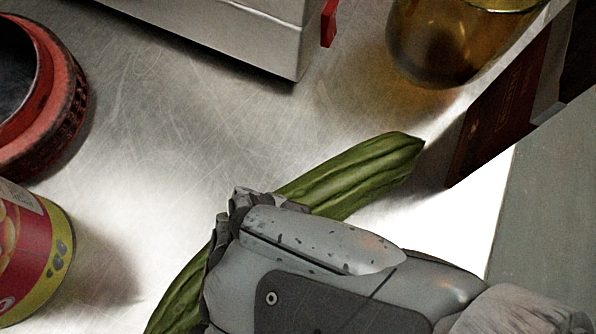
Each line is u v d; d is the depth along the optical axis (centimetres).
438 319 6.9
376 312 7.3
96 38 26.8
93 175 23.0
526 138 123.9
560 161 121.4
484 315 6.2
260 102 25.6
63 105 22.1
